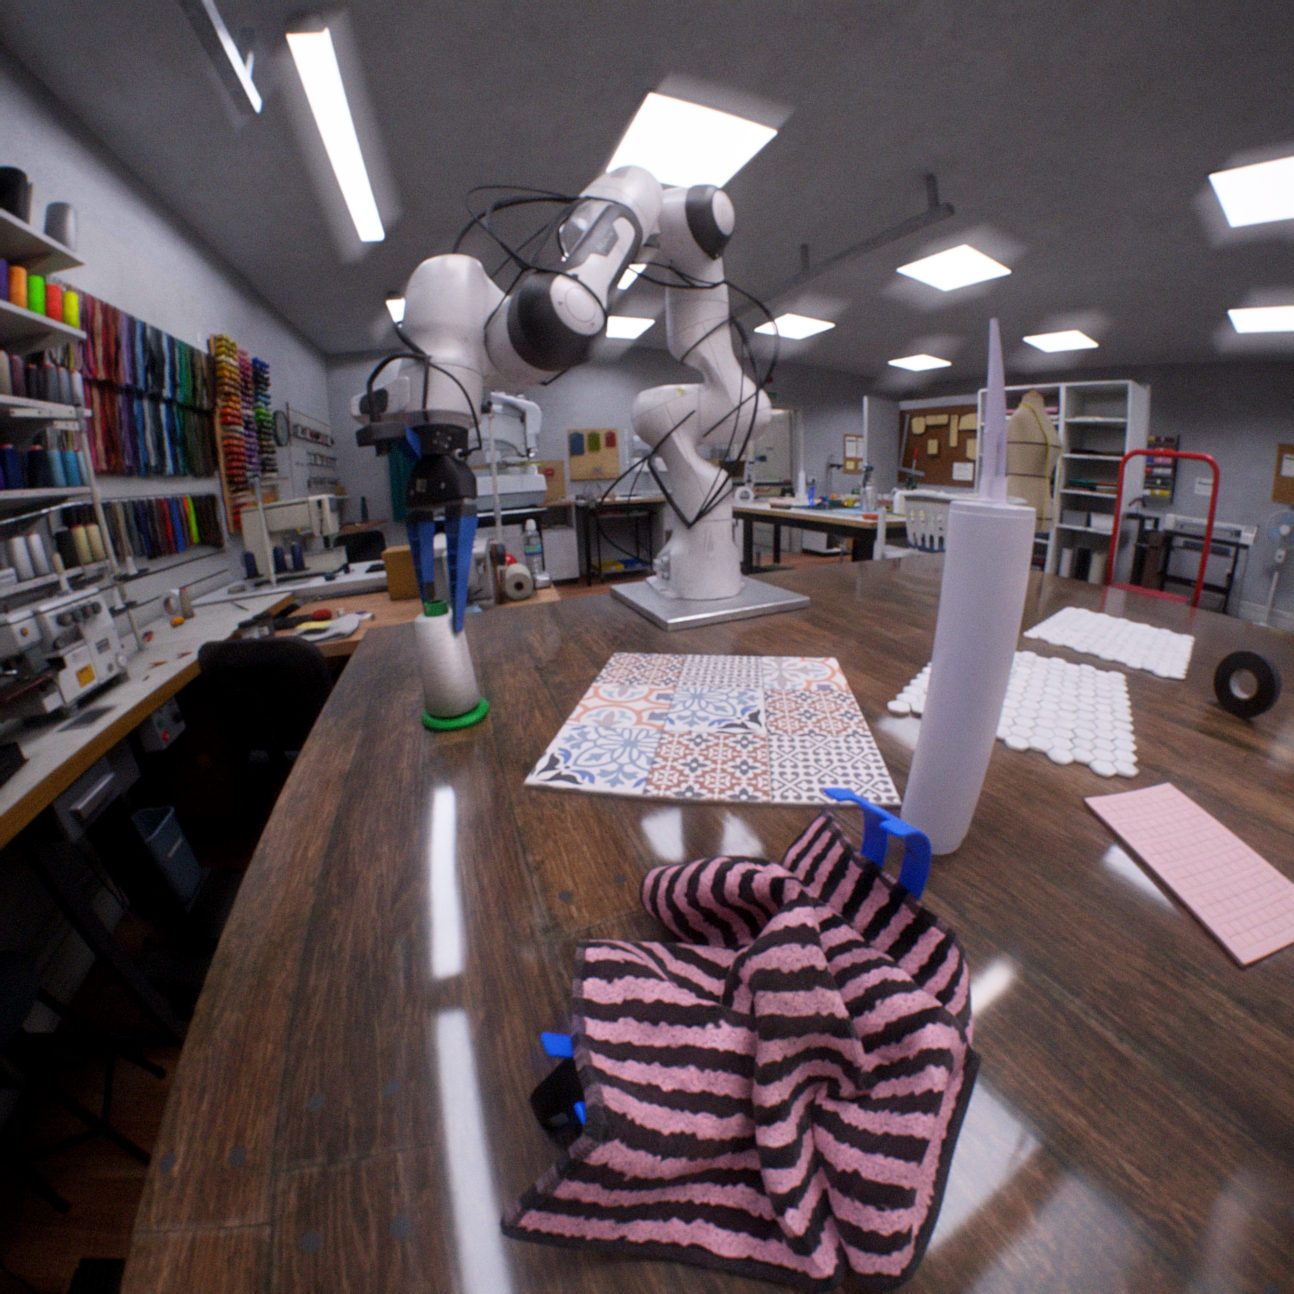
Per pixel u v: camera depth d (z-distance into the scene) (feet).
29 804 1.249
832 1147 0.369
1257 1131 0.228
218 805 4.157
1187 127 2.716
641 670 1.936
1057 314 9.992
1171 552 12.767
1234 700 1.203
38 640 1.828
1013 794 1.055
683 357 2.453
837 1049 0.433
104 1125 1.059
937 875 0.849
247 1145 0.334
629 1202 0.310
